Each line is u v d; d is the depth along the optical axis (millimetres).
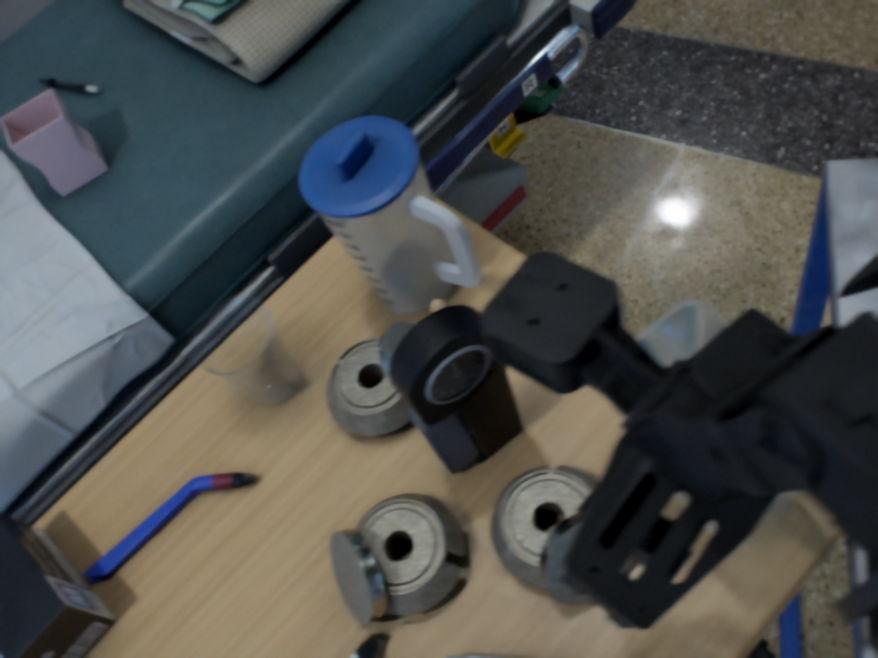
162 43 1253
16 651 651
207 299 1112
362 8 1168
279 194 1099
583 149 1886
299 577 690
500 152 1313
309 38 1144
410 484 703
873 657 594
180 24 1188
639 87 1928
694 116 1848
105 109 1214
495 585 645
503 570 649
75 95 1250
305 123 1095
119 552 735
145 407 1123
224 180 1079
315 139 1099
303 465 738
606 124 1902
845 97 1767
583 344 332
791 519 611
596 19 1251
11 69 1325
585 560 343
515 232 1828
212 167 1096
